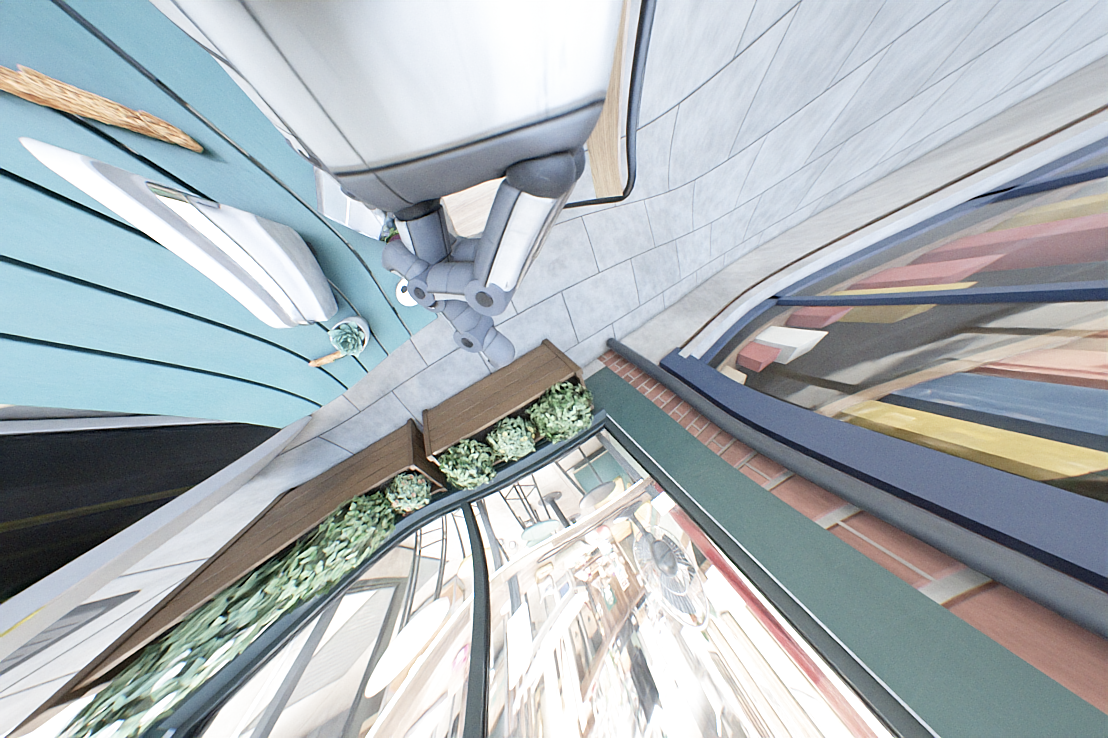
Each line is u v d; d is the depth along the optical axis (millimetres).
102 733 875
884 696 622
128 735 950
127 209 275
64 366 394
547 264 1379
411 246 88
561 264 1413
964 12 1861
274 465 1168
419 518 1183
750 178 1764
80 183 268
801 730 1747
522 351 1553
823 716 1350
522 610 866
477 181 56
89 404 415
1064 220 1771
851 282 1760
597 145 524
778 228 2264
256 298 312
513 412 1262
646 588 4279
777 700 1872
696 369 1322
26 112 327
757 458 863
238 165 348
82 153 336
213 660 919
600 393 1556
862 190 2415
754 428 945
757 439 830
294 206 368
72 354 390
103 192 271
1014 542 711
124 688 905
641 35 392
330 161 57
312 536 1067
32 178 338
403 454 1158
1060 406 1096
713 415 992
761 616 992
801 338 1497
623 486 2206
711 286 1978
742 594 1017
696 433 1053
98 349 392
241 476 932
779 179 1912
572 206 730
